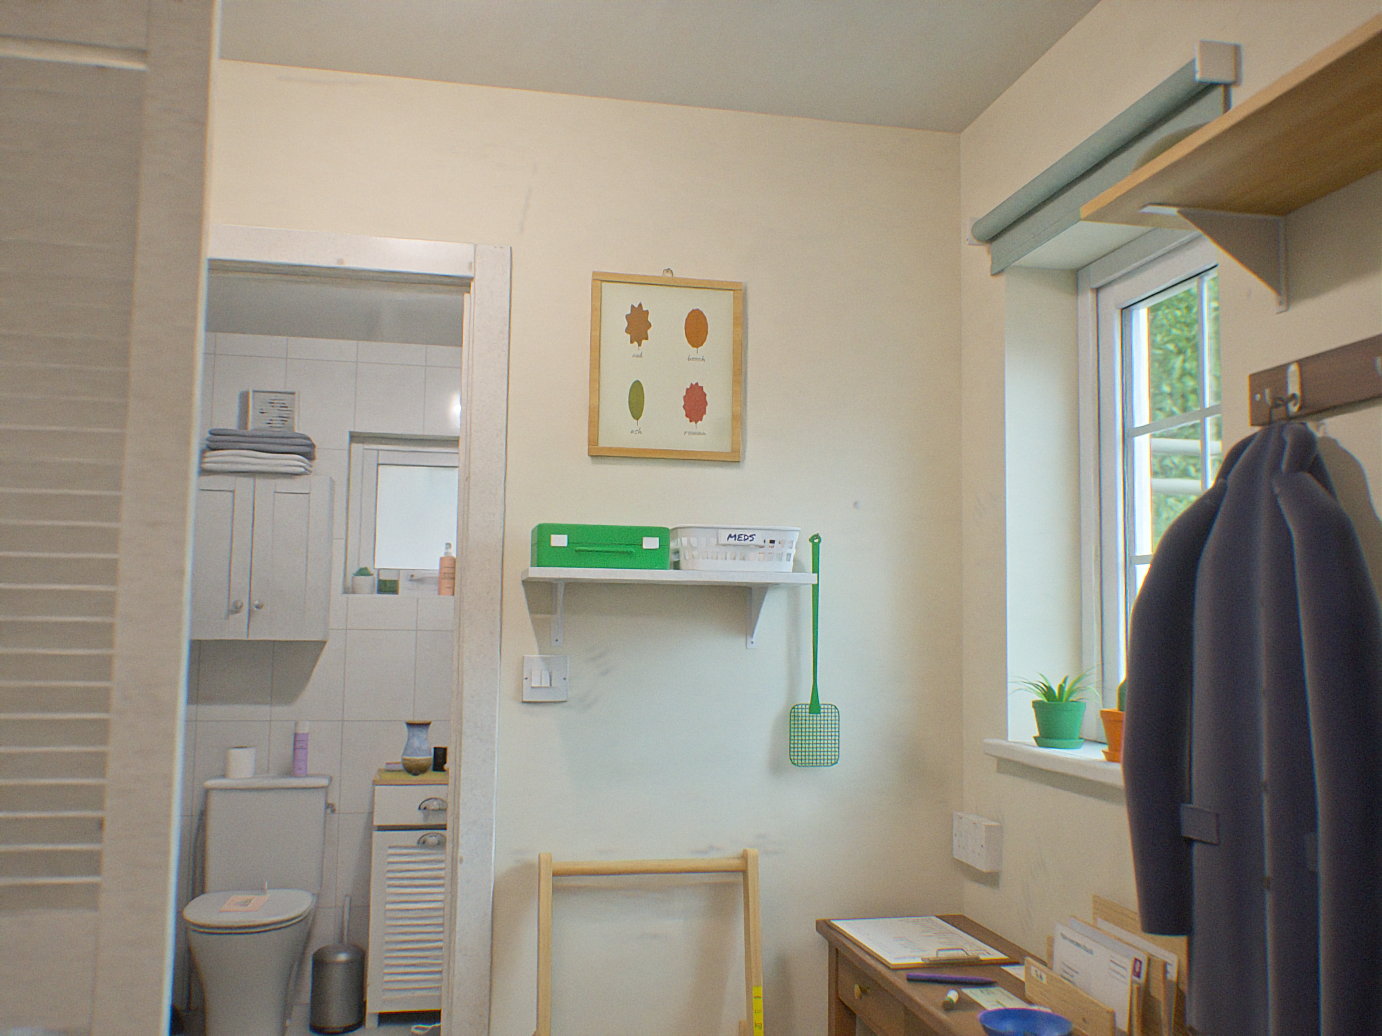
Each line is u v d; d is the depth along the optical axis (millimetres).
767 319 2432
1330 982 1264
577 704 2294
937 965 1994
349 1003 4006
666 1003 2281
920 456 2473
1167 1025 1599
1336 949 1256
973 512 2427
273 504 4222
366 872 4375
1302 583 1315
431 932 4107
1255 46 1609
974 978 1901
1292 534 1361
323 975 3996
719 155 2440
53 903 1129
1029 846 2153
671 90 2364
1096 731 2230
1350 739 1250
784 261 2449
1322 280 1471
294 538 4235
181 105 1193
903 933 2195
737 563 2201
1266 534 1413
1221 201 1492
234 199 2244
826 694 2393
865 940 2142
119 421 1172
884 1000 2008
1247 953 1434
